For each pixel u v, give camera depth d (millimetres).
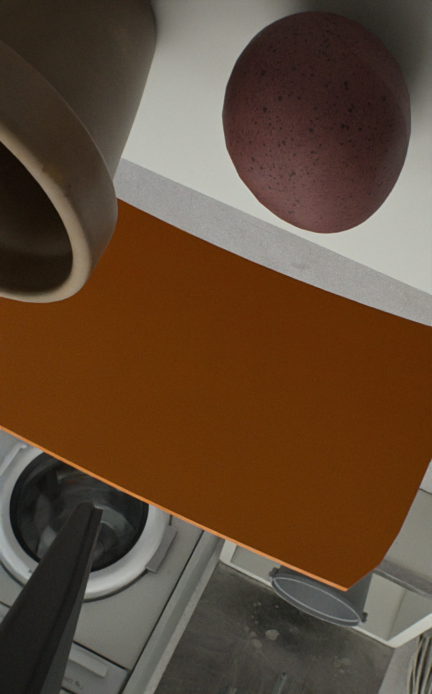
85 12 269
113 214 274
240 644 2574
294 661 2566
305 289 618
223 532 567
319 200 261
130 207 638
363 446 575
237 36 298
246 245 1695
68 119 245
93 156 254
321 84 240
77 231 256
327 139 245
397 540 2146
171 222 1746
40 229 319
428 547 2145
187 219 1713
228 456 584
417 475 562
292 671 2552
